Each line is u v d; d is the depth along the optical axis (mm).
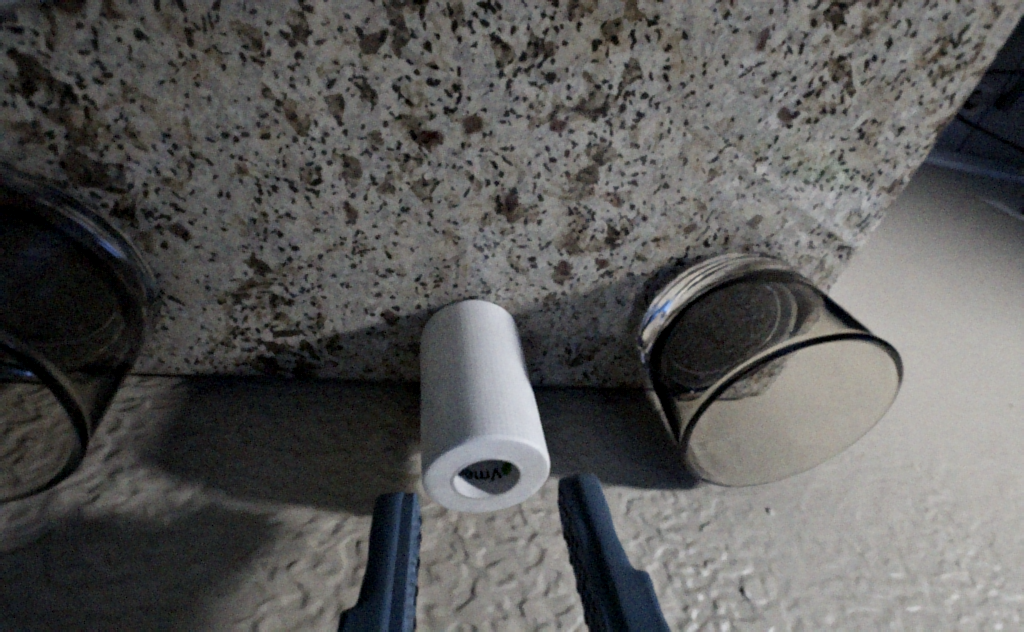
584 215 192
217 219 169
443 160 169
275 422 209
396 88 152
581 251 202
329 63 145
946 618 202
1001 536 246
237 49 139
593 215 192
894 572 215
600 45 154
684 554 200
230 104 147
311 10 136
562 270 207
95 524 163
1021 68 1157
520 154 172
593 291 217
